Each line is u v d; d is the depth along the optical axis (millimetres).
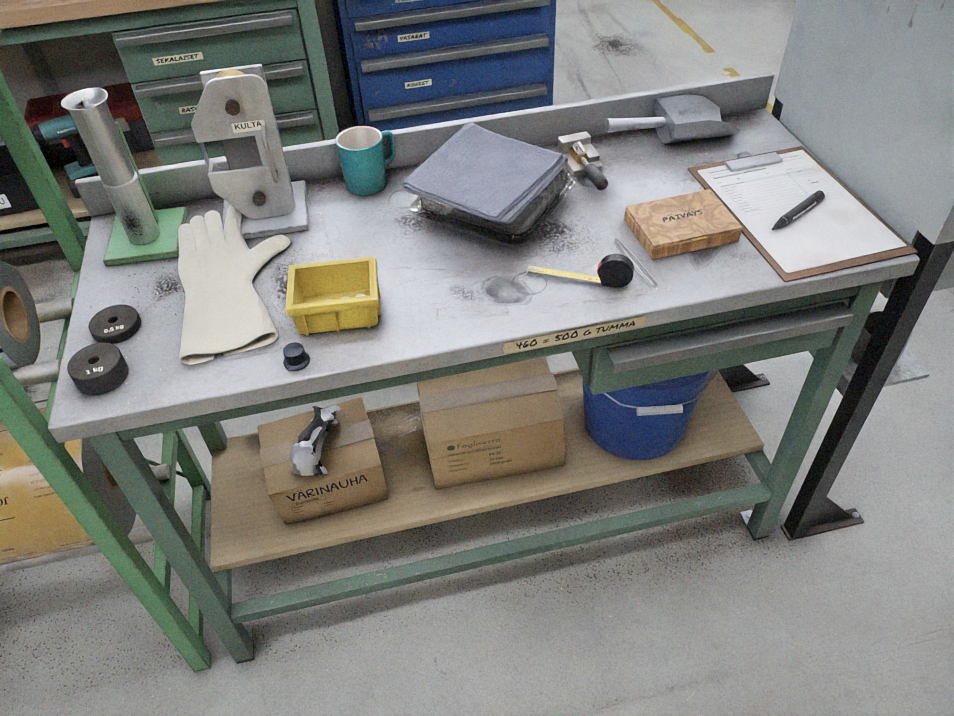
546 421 1596
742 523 1844
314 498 1593
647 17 3884
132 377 1078
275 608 1535
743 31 3724
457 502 1662
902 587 1714
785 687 1575
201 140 1185
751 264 1191
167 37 2122
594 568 1779
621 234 1258
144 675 1649
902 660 1603
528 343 1114
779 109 1514
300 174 1391
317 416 1609
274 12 2173
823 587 1722
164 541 1291
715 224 1219
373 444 1622
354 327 1123
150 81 2232
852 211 1267
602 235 1258
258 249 1240
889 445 1985
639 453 1693
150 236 1269
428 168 1262
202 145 1229
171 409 1046
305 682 1624
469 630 1688
